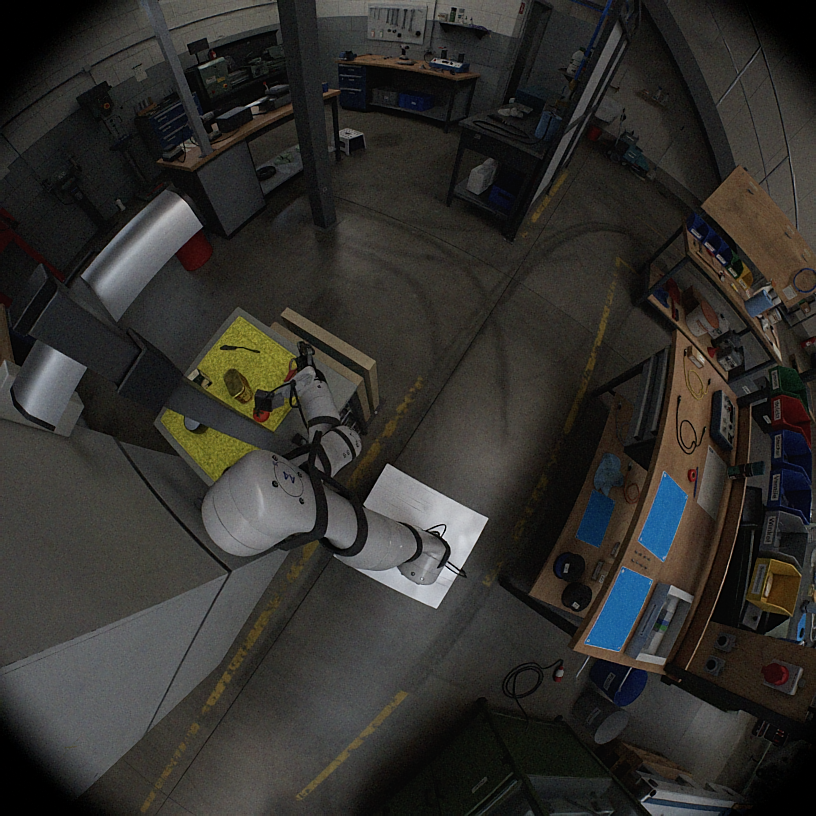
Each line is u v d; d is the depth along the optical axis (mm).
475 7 1334
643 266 2308
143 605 332
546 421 1839
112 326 168
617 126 3148
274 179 2083
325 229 2114
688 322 2027
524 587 1541
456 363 1884
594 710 1099
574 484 1743
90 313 132
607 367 2011
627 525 1473
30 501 241
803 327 2933
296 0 445
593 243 2428
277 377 928
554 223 2430
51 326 101
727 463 938
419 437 1737
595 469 1551
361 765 1046
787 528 493
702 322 1857
